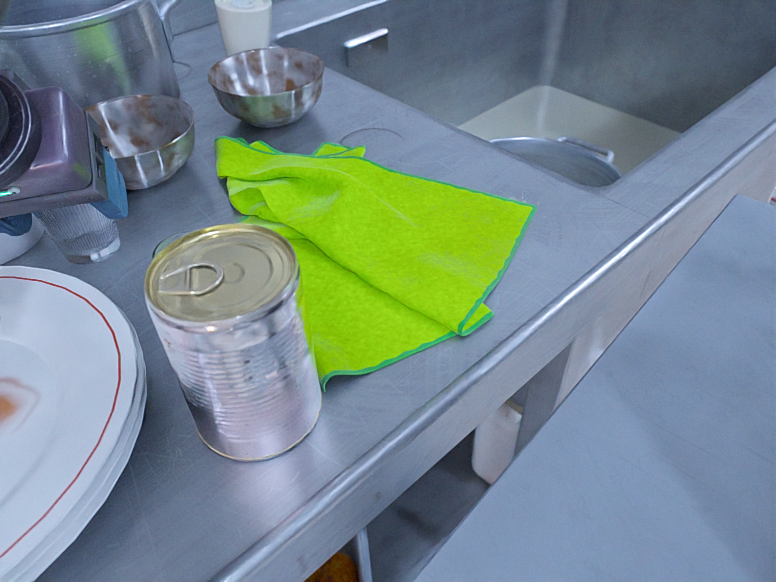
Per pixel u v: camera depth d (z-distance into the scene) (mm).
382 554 1004
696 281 422
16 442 328
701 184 518
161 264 301
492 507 305
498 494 310
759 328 388
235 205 510
